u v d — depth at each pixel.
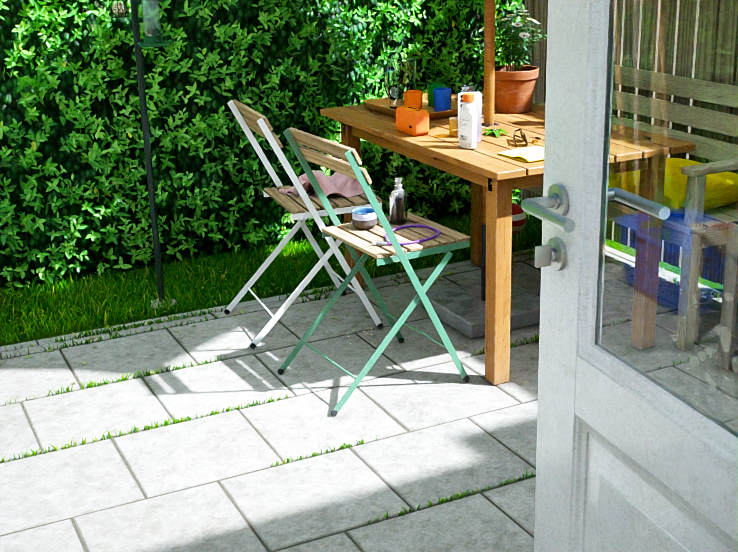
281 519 2.780
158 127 4.602
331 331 4.008
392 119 4.043
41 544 2.703
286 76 4.720
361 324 4.068
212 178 4.770
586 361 1.638
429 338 3.582
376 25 4.877
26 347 3.949
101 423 3.336
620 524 1.613
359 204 3.864
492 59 3.807
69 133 4.447
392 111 4.073
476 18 5.189
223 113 4.632
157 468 3.054
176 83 4.571
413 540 2.672
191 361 3.778
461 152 3.467
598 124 1.533
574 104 1.567
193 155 4.707
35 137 4.401
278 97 4.696
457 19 5.055
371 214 3.506
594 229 1.582
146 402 3.472
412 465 3.030
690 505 1.475
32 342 3.988
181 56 4.542
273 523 2.763
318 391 3.521
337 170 3.304
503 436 3.180
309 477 2.984
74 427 3.315
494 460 3.044
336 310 4.216
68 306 4.274
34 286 4.529
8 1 4.212
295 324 4.086
